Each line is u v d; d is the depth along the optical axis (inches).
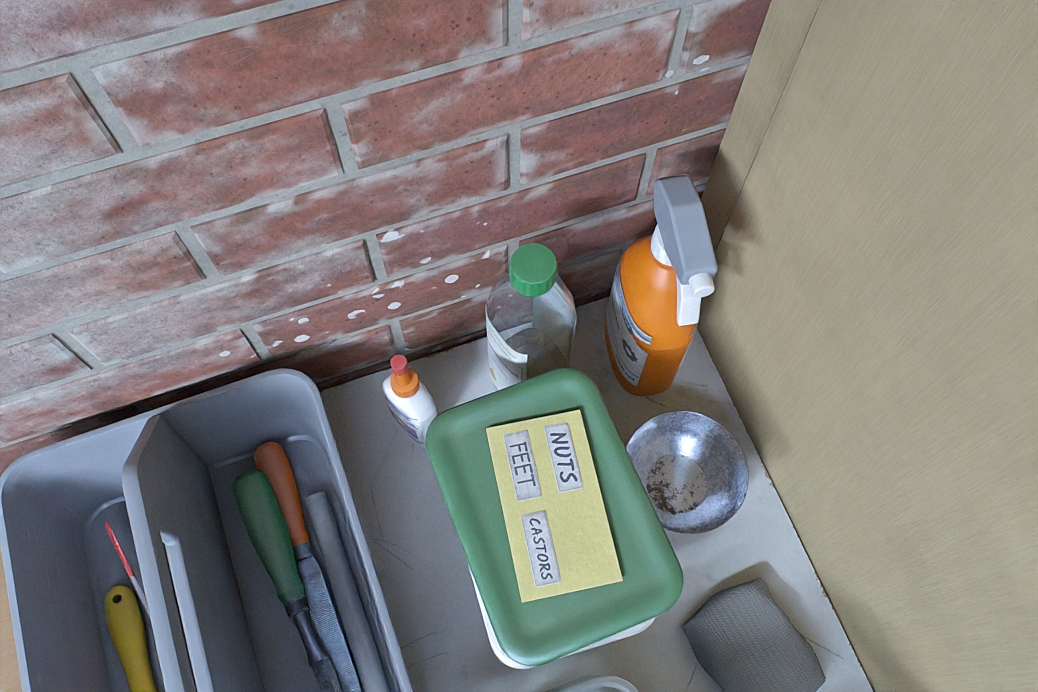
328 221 24.36
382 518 31.83
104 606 30.07
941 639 24.30
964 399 19.91
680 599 30.75
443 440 25.65
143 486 24.11
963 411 20.09
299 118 20.49
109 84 17.73
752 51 24.23
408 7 18.64
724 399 33.67
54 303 23.44
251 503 30.01
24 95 17.21
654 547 24.42
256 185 22.02
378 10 18.43
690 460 32.60
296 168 21.98
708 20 22.42
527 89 22.36
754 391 31.48
